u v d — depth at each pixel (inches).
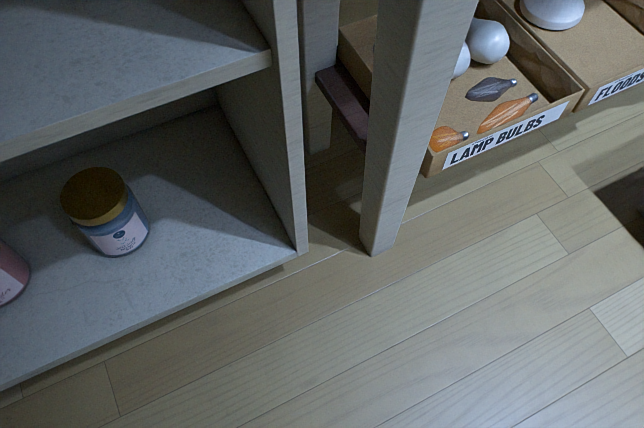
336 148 35.79
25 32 15.75
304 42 26.43
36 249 27.08
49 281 26.21
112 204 23.78
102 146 30.42
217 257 26.97
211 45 15.56
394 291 30.65
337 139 36.17
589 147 36.07
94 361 28.44
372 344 29.07
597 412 27.41
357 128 26.70
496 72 28.60
